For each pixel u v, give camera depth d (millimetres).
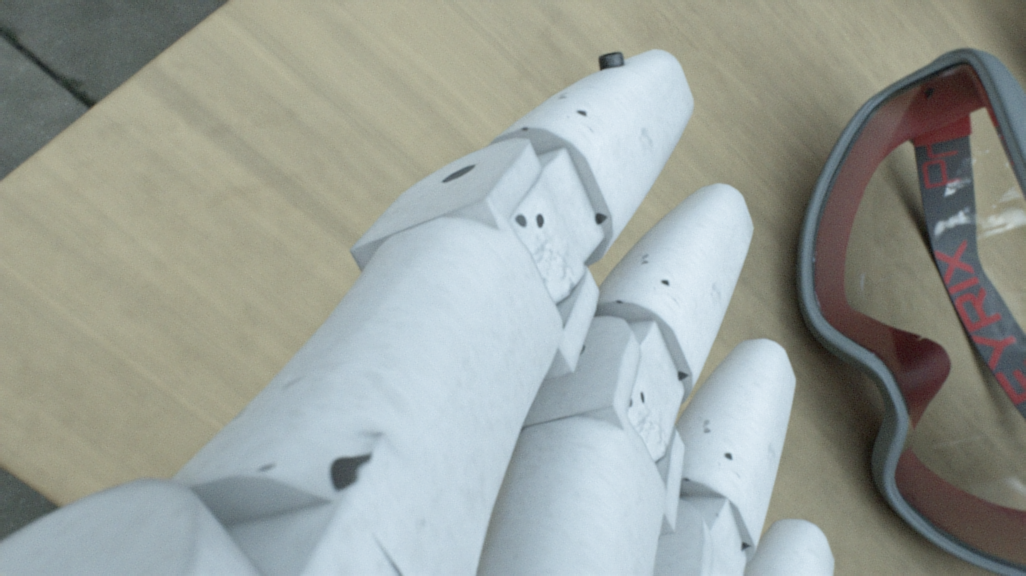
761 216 231
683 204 92
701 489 77
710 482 77
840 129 265
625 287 76
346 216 163
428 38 187
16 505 799
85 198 138
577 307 57
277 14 168
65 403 128
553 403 62
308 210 159
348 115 170
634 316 74
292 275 154
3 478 799
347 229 162
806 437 214
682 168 219
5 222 131
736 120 237
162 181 146
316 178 162
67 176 138
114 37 987
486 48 195
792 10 271
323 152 165
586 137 63
